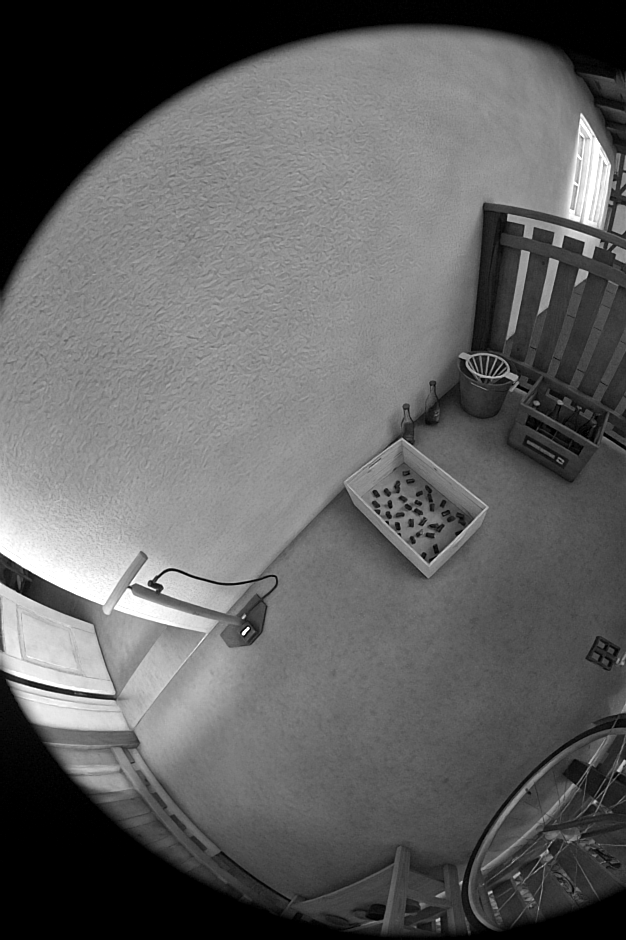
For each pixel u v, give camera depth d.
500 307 1.193
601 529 1.053
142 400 0.357
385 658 0.828
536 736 0.638
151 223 0.165
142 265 0.208
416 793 0.535
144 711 0.535
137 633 0.755
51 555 0.211
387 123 0.287
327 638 0.861
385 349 0.918
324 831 0.394
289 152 0.241
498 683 0.766
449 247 0.814
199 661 0.752
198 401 0.481
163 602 0.486
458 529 1.067
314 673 0.788
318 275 0.541
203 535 0.658
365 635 0.871
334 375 0.801
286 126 0.177
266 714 0.678
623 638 0.795
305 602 0.929
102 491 0.333
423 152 0.425
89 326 0.181
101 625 0.715
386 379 1.022
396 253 0.671
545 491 1.162
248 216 0.308
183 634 0.800
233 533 0.765
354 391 0.918
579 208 1.623
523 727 0.664
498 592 0.944
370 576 0.988
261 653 0.810
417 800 0.517
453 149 0.463
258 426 0.668
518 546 1.035
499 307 1.197
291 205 0.354
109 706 0.422
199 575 0.695
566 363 1.188
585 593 0.914
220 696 0.687
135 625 0.774
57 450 0.204
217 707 0.657
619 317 0.840
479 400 1.274
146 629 0.778
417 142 0.384
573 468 1.111
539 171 0.795
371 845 0.370
